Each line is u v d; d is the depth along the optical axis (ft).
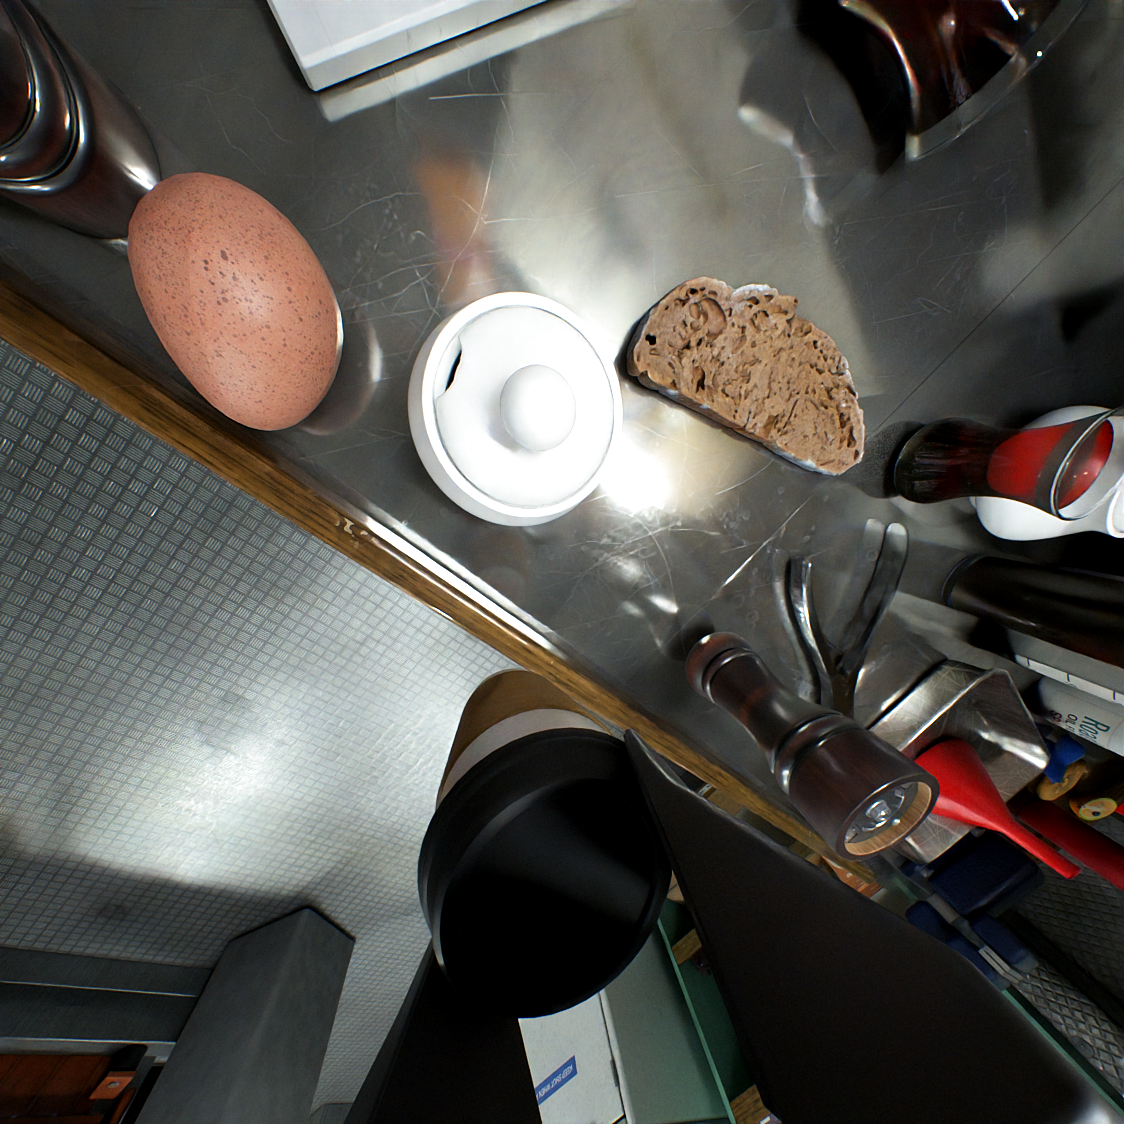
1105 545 1.231
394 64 0.463
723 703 0.783
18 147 0.345
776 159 0.598
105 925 4.287
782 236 0.643
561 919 0.270
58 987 4.212
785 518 0.875
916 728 1.188
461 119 0.495
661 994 4.547
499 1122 0.239
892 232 0.684
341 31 0.417
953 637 1.224
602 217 0.572
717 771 1.059
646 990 4.434
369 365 0.573
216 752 3.799
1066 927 3.373
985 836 1.832
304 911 4.859
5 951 4.057
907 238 0.695
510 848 0.255
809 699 1.165
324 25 0.413
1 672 3.073
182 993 4.649
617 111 0.530
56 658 3.130
